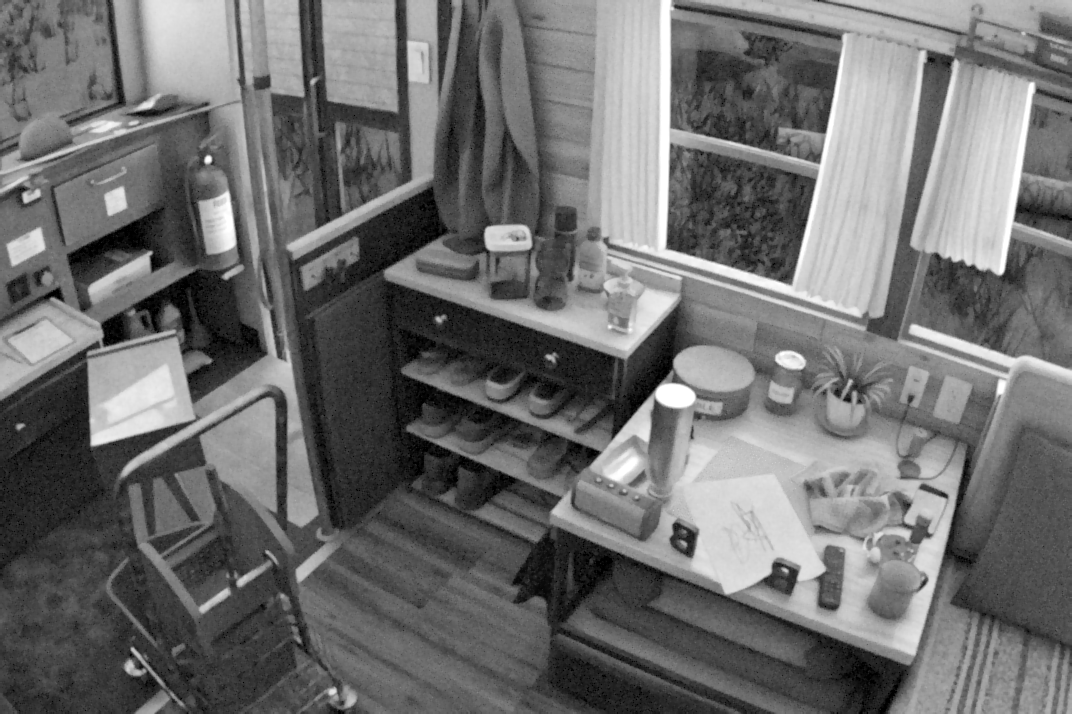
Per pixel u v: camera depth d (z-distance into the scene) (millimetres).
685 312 2064
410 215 2220
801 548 1522
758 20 1573
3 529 2108
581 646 1812
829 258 1758
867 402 1710
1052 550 1393
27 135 2225
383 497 2479
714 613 1771
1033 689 1349
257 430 2742
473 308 1992
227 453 2635
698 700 1688
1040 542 1407
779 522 1583
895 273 1711
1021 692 1348
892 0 1431
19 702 1738
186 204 2726
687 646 1754
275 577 1517
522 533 2336
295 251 1863
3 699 1723
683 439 1533
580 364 1913
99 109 2683
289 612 1679
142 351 2125
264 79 1604
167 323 3024
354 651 2006
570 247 1996
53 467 2246
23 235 2174
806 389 1968
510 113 1900
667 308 1972
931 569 1465
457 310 2038
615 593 1868
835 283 1776
